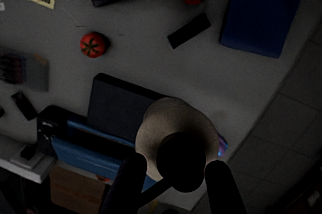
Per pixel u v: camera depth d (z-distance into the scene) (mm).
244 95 480
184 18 414
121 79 504
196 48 442
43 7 437
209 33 422
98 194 911
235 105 497
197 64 459
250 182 1776
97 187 884
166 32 433
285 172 1667
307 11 368
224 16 401
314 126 1411
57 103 569
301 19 378
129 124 515
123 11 423
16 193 1449
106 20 437
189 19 414
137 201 94
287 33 377
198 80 478
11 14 453
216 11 399
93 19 439
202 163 119
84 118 582
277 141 1521
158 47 452
